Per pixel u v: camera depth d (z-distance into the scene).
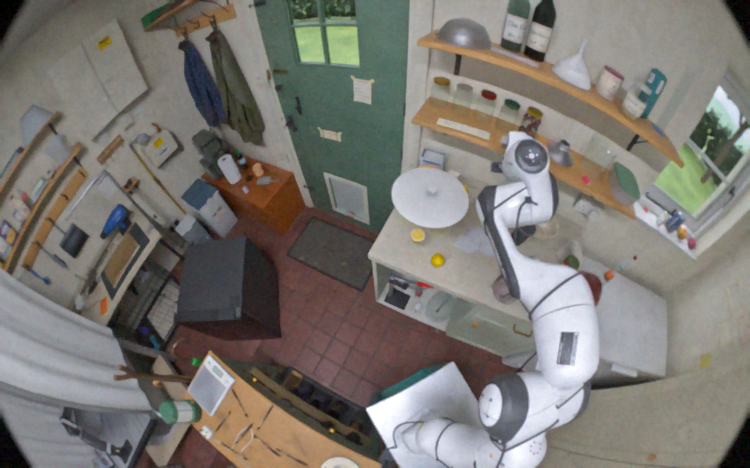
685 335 0.557
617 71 0.446
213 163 1.800
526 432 0.241
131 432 0.603
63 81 0.446
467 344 1.608
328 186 1.895
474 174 1.169
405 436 0.673
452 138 1.070
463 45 0.562
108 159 1.073
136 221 1.343
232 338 1.549
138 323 1.632
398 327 1.708
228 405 0.701
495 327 1.081
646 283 0.940
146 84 1.128
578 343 0.235
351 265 1.980
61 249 0.807
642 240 0.804
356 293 1.858
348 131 1.345
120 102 0.918
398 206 0.834
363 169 1.554
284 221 2.083
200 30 1.053
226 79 1.203
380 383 1.493
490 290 0.921
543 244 1.020
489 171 1.106
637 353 0.689
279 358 1.586
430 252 1.026
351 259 2.009
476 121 0.846
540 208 0.421
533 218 0.438
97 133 0.842
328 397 1.382
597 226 0.951
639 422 0.437
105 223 1.123
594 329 0.238
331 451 0.632
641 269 0.911
